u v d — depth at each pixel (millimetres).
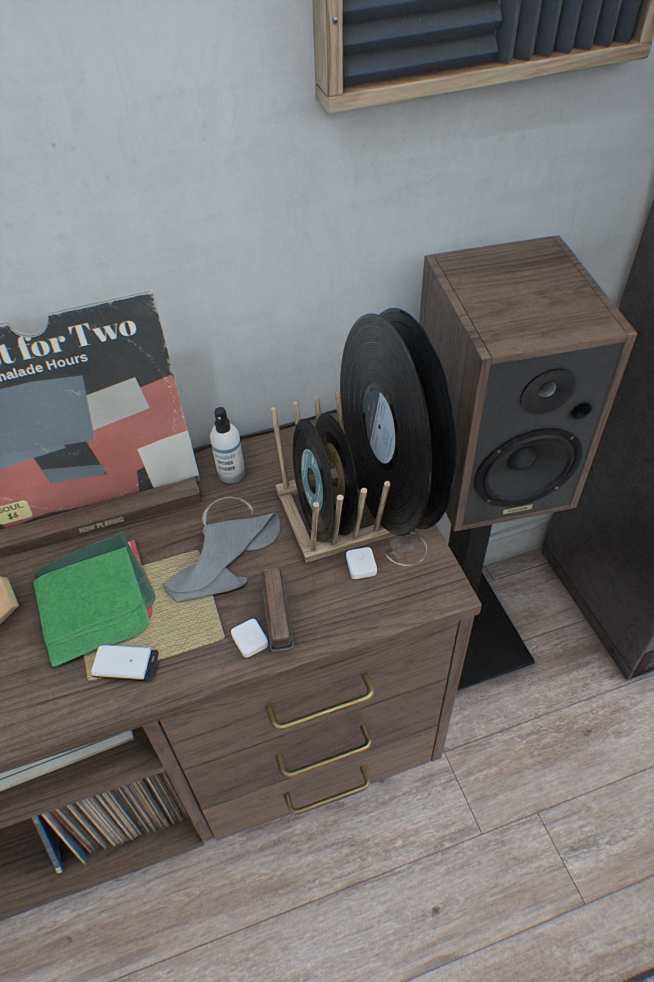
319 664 985
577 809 1531
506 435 1096
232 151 954
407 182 1070
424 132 1023
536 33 943
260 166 981
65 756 1074
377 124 993
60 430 1038
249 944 1394
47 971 1376
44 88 834
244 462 1201
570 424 1108
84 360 988
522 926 1399
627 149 1156
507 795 1553
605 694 1689
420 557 1071
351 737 1213
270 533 1101
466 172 1090
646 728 1635
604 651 1758
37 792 1050
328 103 901
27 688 958
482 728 1647
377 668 1061
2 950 1400
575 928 1394
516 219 1181
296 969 1366
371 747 1275
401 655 1057
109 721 926
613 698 1682
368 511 1128
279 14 859
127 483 1126
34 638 1005
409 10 869
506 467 1187
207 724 1011
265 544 1091
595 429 1128
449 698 1233
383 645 1007
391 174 1052
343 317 1207
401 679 1116
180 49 851
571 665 1737
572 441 1134
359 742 1240
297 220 1055
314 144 984
